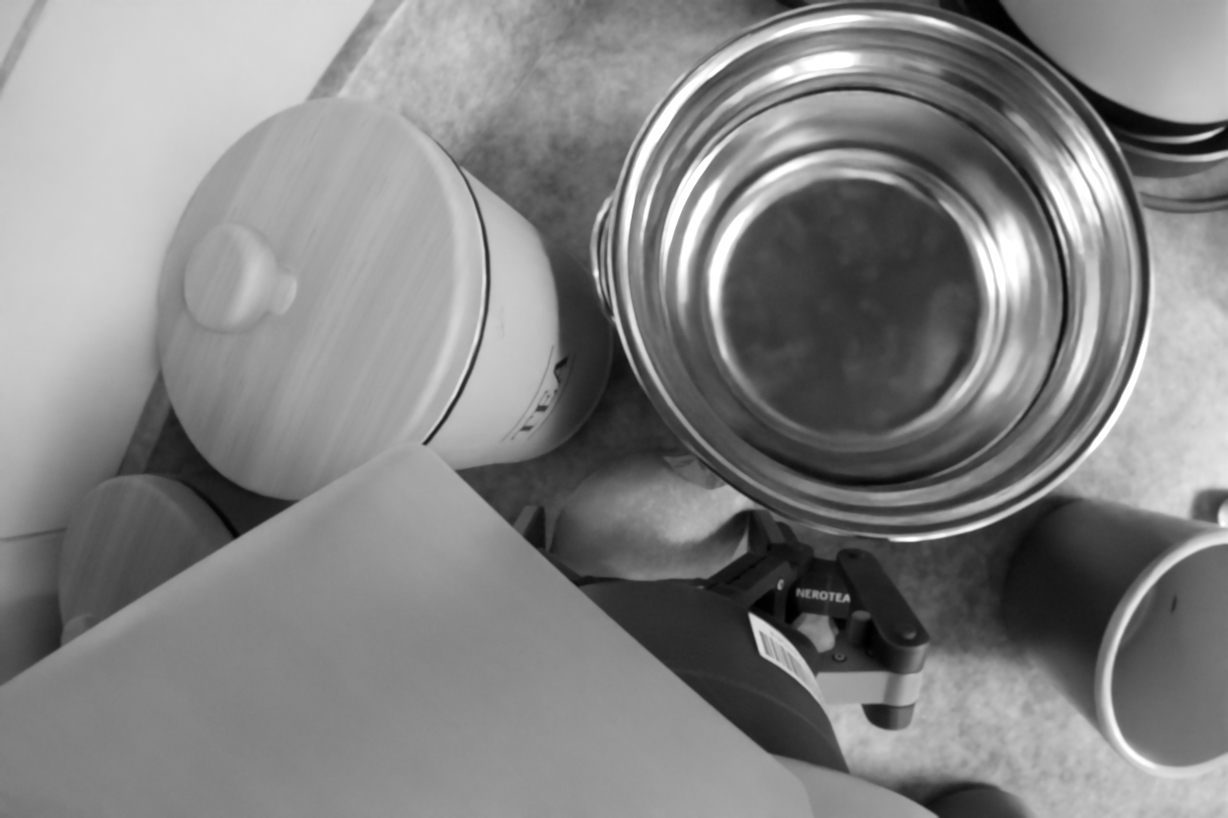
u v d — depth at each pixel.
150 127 0.155
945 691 0.235
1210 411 0.203
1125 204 0.137
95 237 0.161
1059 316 0.178
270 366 0.142
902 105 0.193
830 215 0.238
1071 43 0.174
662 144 0.174
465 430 0.164
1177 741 0.145
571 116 0.275
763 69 0.176
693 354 0.238
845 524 0.157
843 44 0.167
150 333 0.204
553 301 0.192
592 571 0.207
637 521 0.206
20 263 0.142
